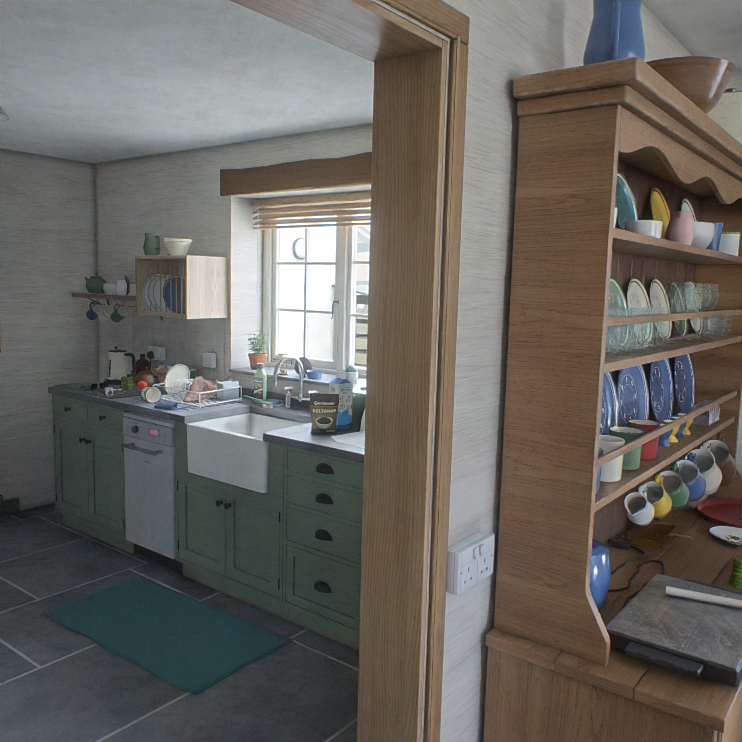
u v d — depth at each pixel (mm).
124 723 2576
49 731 2520
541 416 1458
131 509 4023
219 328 4349
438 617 1380
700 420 2393
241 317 4353
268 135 3895
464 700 1528
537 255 1434
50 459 4993
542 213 1420
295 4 1047
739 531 2199
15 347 4723
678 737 1318
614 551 2046
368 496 1409
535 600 1501
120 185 4868
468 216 1346
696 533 2217
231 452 3442
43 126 3815
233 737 2513
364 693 1459
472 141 1331
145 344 4830
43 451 4946
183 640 3169
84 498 4349
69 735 2501
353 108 3243
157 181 4615
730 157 1961
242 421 3931
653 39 2074
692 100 1682
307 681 2878
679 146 1646
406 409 1334
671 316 1774
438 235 1271
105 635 3189
